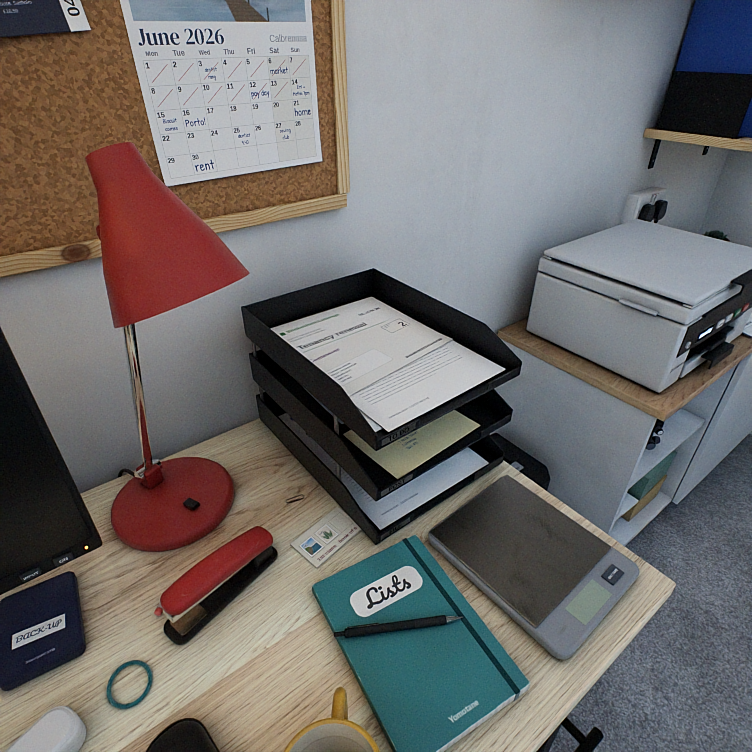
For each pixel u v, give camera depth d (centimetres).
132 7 54.3
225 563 56.3
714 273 103.6
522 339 124.1
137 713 48.7
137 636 55.0
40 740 44.3
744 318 119.9
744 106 113.1
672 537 154.5
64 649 52.4
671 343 98.4
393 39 76.0
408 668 51.0
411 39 77.8
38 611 55.9
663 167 146.5
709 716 113.5
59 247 59.7
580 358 116.8
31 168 55.1
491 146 99.0
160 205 40.4
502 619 56.8
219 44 61.0
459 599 57.3
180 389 80.0
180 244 40.1
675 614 133.7
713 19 116.3
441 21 79.7
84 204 59.8
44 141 54.8
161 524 65.3
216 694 50.2
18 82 51.4
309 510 69.8
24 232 57.3
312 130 73.3
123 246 39.5
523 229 117.7
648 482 138.8
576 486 125.8
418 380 65.7
